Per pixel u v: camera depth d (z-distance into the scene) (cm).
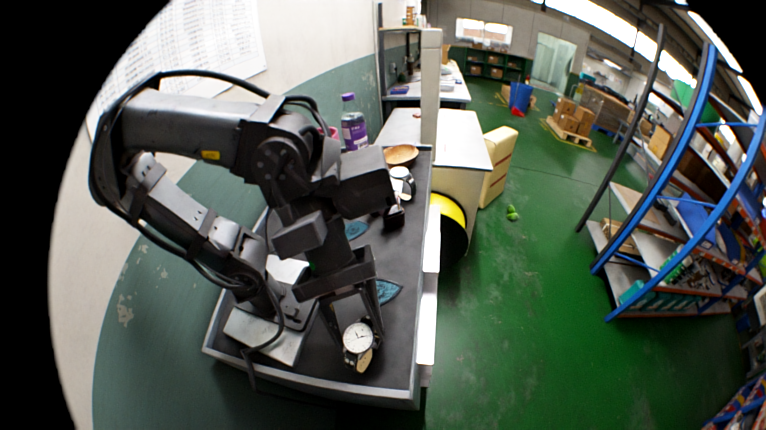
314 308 36.7
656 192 85.0
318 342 35.3
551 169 238.8
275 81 39.6
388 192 22.5
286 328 34.7
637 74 559.5
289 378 30.3
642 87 576.5
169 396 20.9
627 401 107.9
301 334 34.3
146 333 18.1
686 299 107.8
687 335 127.9
